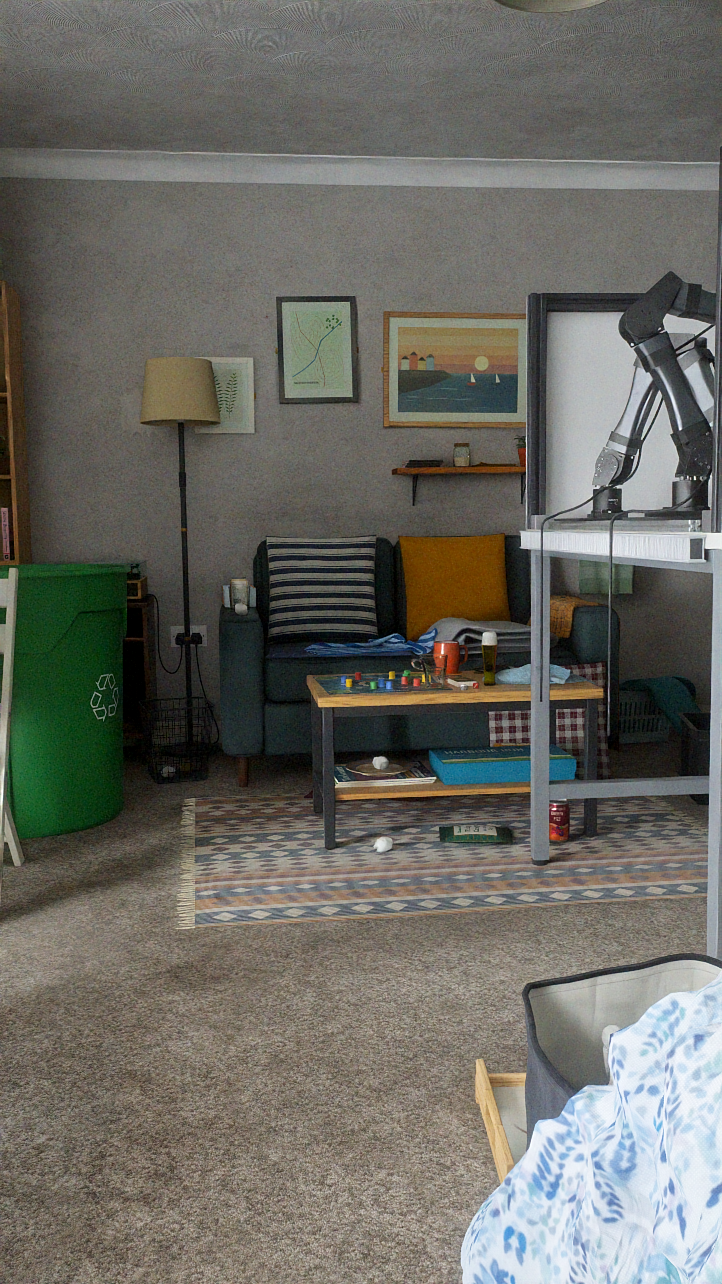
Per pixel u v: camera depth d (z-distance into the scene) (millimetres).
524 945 2403
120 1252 1416
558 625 4096
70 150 4283
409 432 4622
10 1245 1435
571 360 2855
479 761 3215
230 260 4472
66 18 3188
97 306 4434
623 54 3489
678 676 4568
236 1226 1464
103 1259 1404
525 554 4499
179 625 4599
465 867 2930
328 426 4582
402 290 4559
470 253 4574
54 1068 1894
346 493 4619
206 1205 1509
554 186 4576
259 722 3810
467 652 3498
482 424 4634
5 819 2864
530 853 3045
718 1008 709
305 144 4261
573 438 2877
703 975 1362
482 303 4600
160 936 2487
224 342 4502
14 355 4233
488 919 2562
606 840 3158
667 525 1992
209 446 4538
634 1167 691
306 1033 2006
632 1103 692
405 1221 1469
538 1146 759
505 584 4384
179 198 4426
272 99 3807
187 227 4441
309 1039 1983
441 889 2759
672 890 2732
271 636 4266
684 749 3763
